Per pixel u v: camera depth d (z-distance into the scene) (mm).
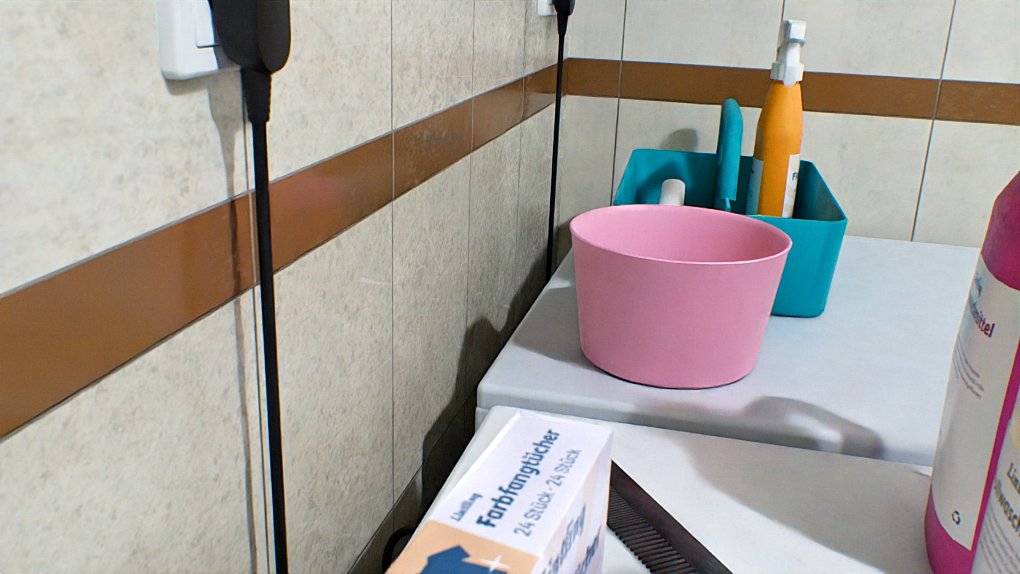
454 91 779
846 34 1176
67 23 328
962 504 483
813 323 892
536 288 1229
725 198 921
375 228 638
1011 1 1121
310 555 592
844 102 1200
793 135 1045
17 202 314
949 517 495
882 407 720
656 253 858
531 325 859
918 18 1151
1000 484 364
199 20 389
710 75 1229
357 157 591
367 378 656
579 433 341
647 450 641
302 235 527
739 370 746
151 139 382
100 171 354
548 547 273
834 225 860
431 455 835
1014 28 1129
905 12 1152
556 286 968
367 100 599
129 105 366
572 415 721
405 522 781
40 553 345
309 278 545
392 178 657
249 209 465
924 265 1091
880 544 544
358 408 645
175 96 395
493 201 951
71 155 337
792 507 578
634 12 1229
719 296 699
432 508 564
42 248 328
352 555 666
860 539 548
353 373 629
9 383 318
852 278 1033
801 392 741
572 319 878
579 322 789
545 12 1051
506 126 965
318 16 518
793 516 569
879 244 1172
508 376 749
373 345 660
